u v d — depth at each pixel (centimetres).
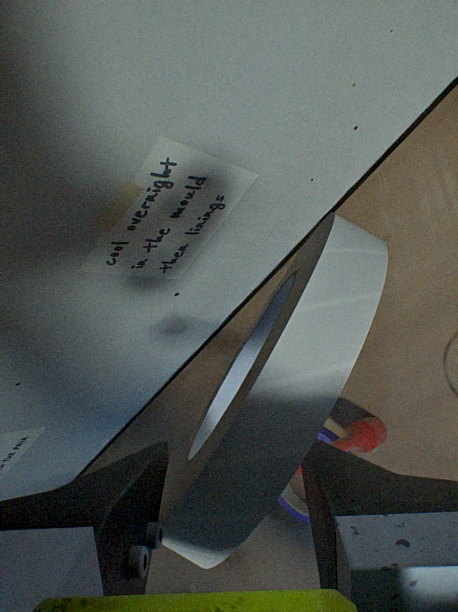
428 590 6.2
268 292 52.0
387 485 8.6
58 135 25.9
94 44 23.0
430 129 41.6
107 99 25.7
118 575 8.6
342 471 9.6
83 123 26.1
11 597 6.2
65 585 6.4
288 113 34.0
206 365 57.4
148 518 11.0
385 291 43.5
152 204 34.1
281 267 51.1
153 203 34.1
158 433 62.4
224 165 34.8
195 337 56.8
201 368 57.9
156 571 61.4
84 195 30.3
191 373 59.0
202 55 26.6
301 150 38.2
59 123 25.4
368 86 36.2
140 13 23.0
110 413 62.1
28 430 53.3
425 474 40.5
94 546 7.5
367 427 40.5
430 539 6.6
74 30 22.1
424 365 41.0
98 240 34.2
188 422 58.9
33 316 37.5
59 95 24.2
